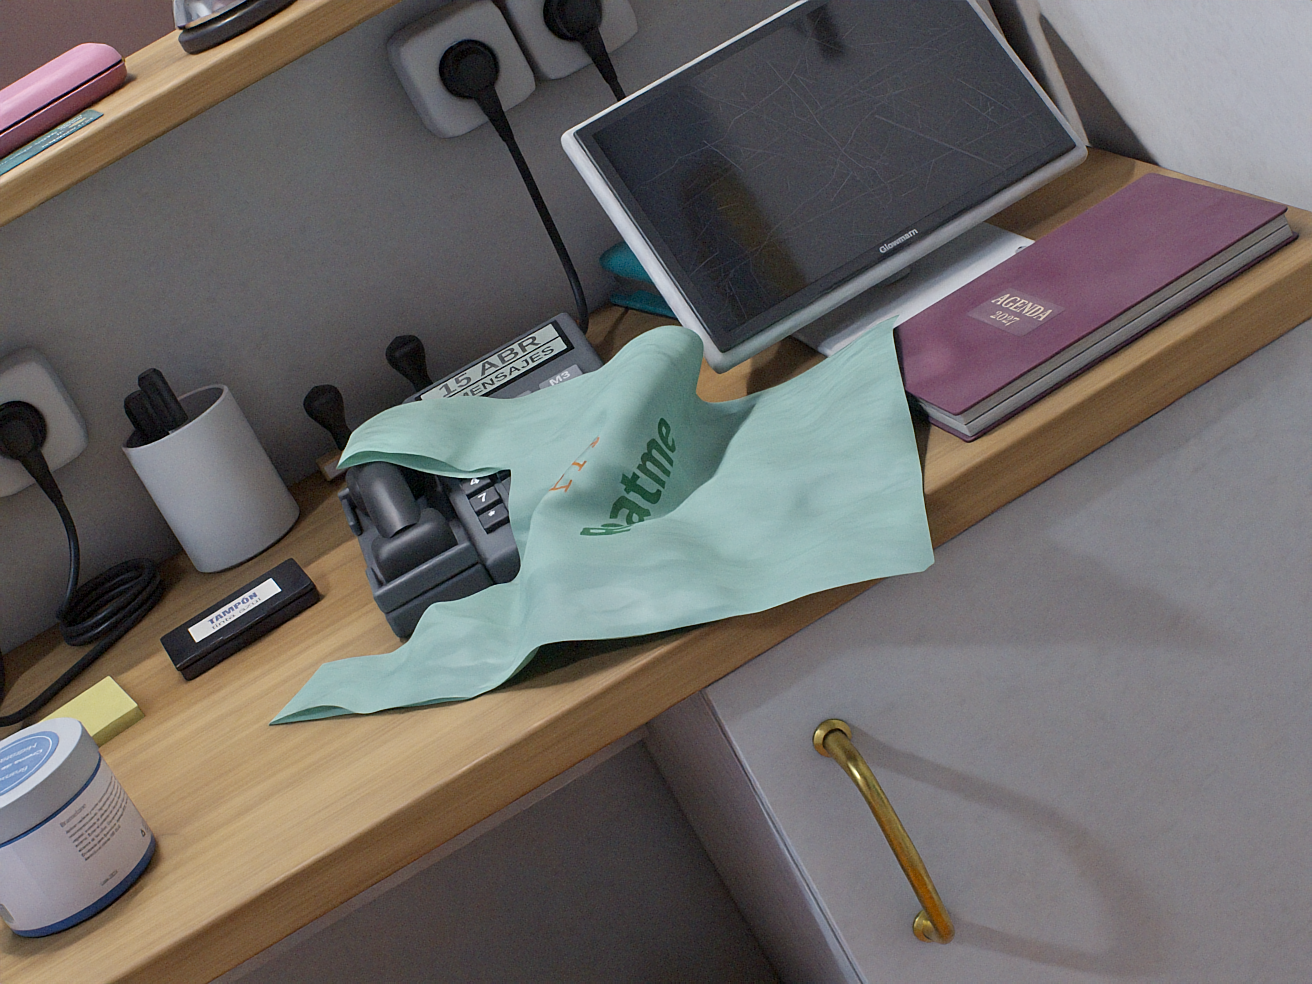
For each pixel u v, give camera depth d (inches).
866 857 51.16
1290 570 52.32
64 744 49.83
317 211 66.61
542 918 73.59
